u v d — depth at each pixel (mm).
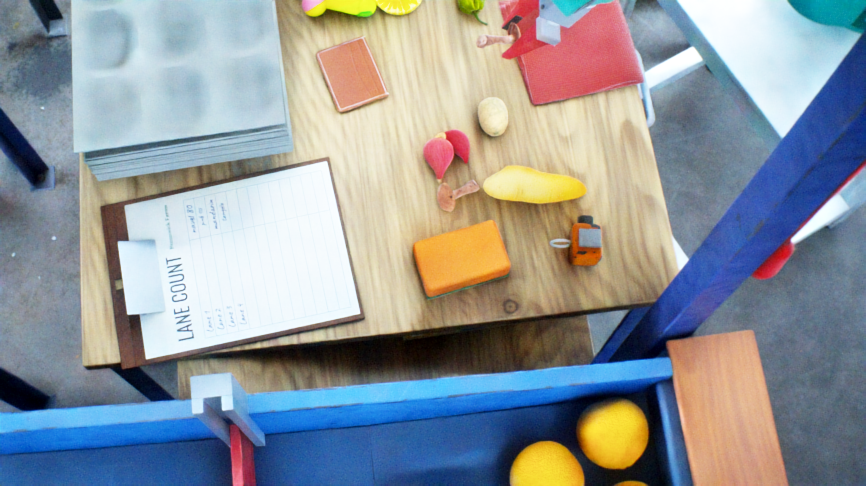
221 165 1450
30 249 2333
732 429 1126
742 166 2272
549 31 1203
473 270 1324
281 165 1443
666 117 2329
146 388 1582
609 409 1151
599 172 1403
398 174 1424
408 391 1130
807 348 2115
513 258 1369
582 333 1868
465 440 1224
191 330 1363
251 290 1377
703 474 1112
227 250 1400
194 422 1126
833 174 741
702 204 2248
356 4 1490
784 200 785
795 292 2160
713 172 2272
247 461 1159
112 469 1214
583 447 1165
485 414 1233
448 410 1204
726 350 1159
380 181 1423
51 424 1101
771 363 2110
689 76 2361
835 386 2082
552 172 1408
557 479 1123
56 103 2464
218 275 1388
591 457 1160
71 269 2308
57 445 1191
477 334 1883
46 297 2288
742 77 1495
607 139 1419
